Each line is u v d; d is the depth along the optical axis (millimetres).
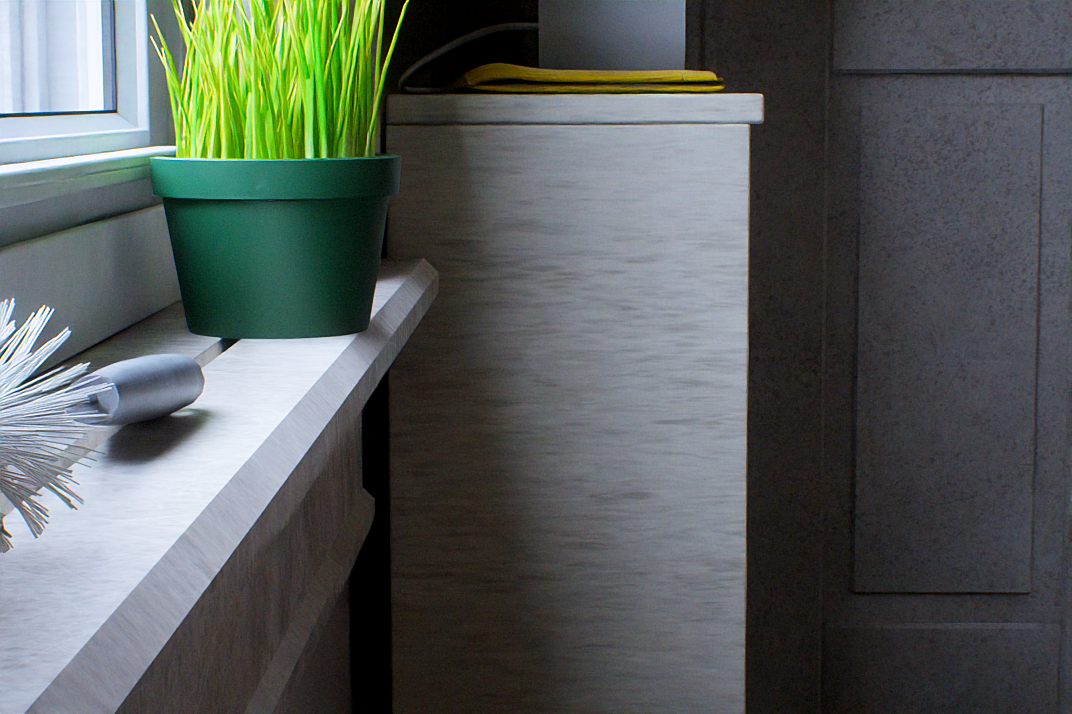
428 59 1622
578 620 1331
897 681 2243
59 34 1044
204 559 474
